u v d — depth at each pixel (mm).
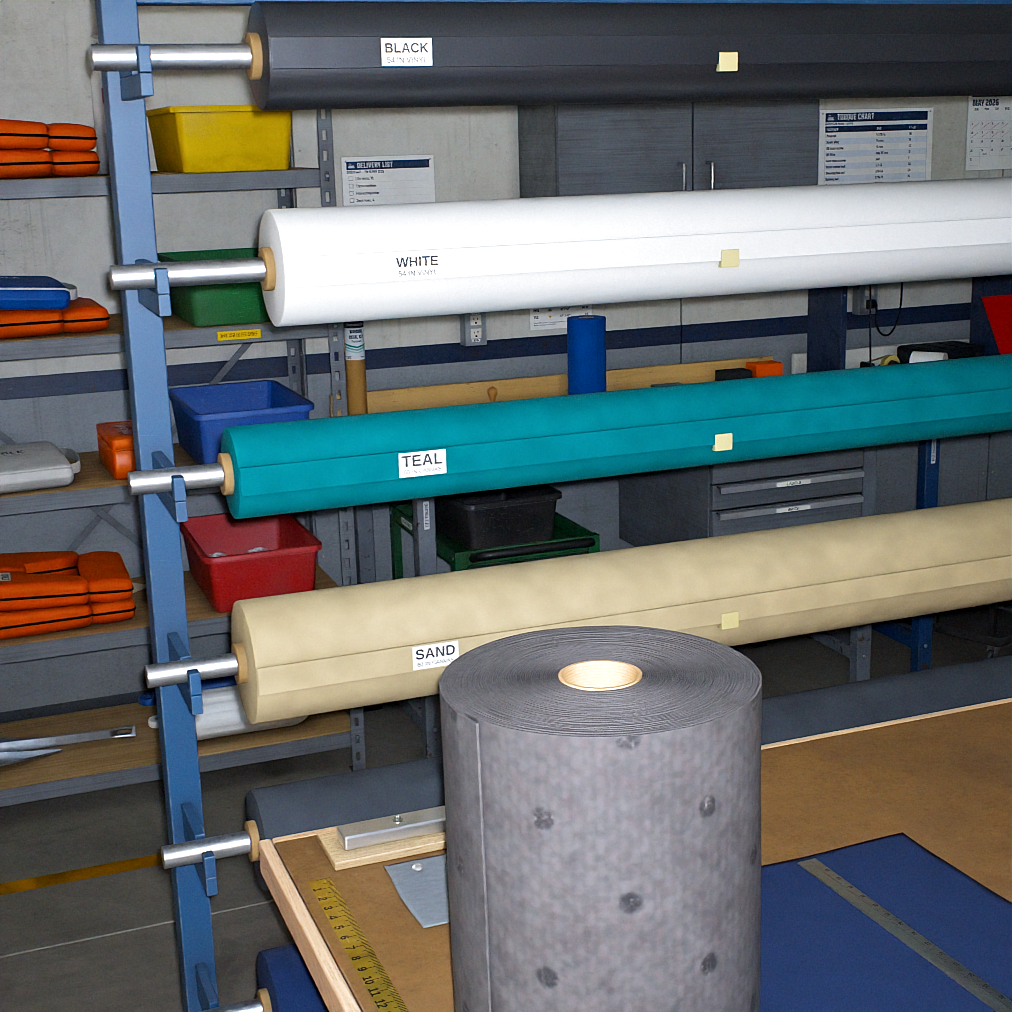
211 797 4041
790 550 2403
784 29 2192
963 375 2463
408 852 1975
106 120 2126
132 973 3192
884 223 2310
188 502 4377
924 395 2425
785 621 2396
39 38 3966
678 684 1452
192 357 4291
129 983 3154
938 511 2547
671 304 4804
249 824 2221
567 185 4269
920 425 2437
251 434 2071
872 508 4403
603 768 1339
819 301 4843
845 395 2377
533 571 2276
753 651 5049
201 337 3770
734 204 2236
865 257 2314
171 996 3102
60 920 3420
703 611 2324
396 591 2199
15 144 3558
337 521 4554
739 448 2327
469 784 1406
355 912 1838
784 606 2377
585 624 2254
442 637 2179
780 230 2241
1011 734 2315
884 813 2062
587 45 2081
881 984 1651
